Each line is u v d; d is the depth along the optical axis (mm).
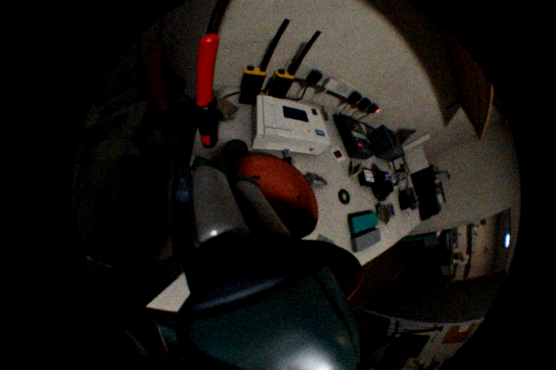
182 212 76
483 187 472
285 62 280
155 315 368
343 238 344
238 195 55
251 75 236
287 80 279
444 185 996
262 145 288
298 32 179
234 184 59
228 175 65
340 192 373
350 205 385
